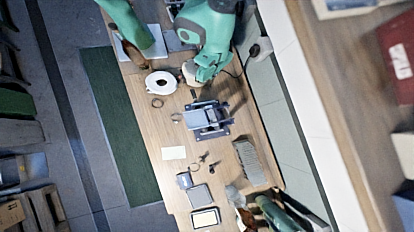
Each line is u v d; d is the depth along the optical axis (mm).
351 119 173
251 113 773
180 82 755
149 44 724
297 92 465
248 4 498
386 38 177
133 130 1521
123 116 1518
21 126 1247
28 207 1241
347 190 408
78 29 1529
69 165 1428
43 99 1442
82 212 1412
